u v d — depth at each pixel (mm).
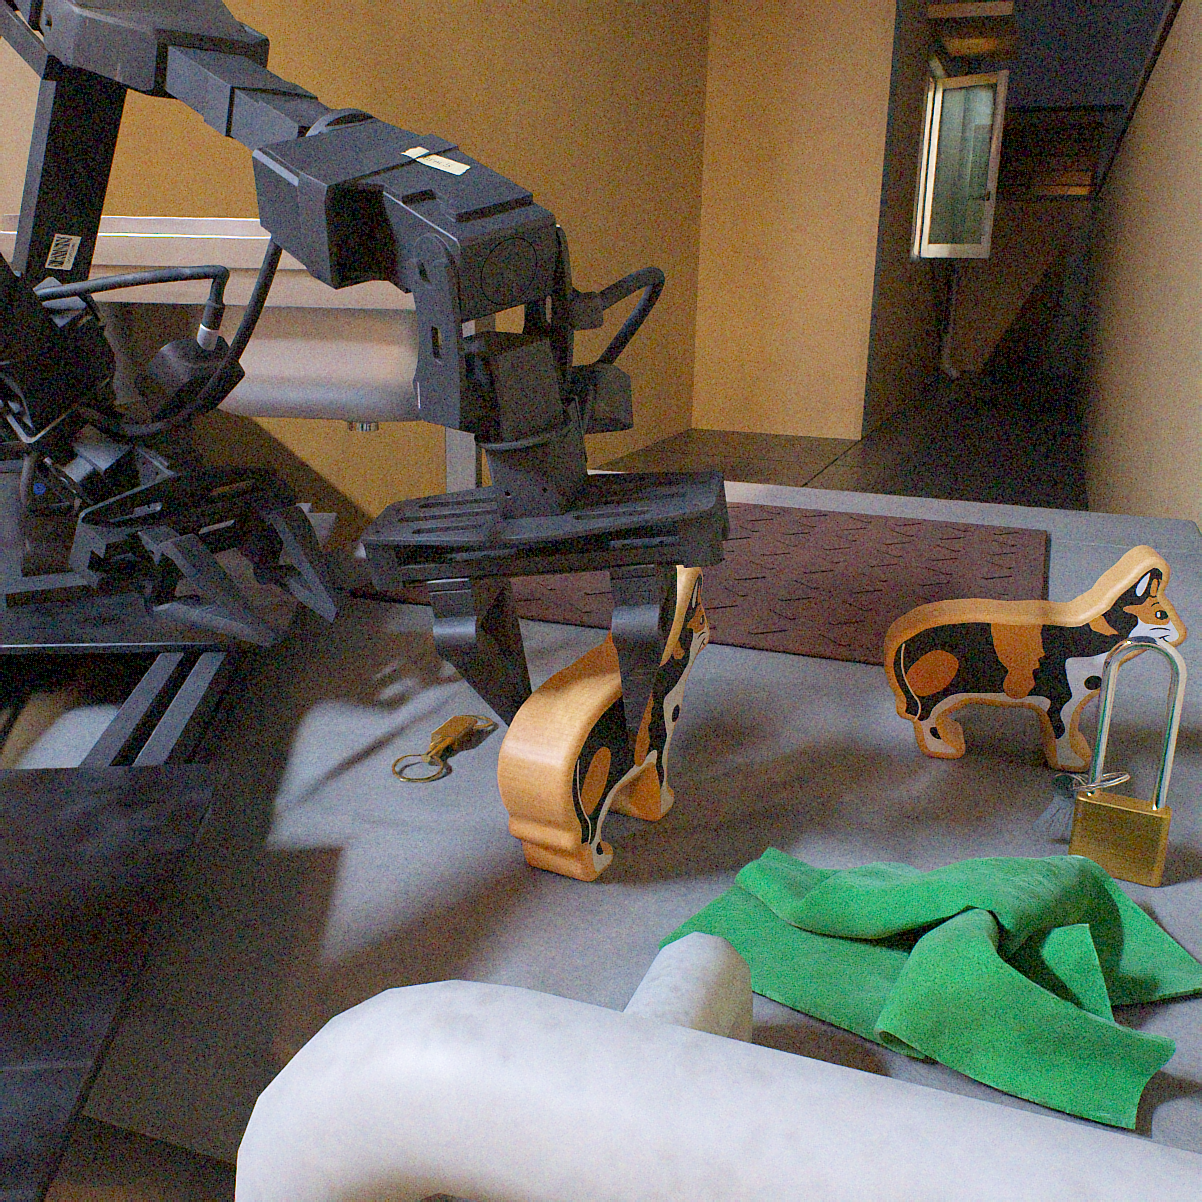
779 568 1072
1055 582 1070
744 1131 135
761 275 6069
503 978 457
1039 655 644
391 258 462
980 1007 398
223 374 636
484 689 518
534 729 502
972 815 604
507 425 460
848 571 1067
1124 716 746
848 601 964
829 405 6107
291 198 458
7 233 1507
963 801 620
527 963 467
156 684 645
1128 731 721
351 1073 152
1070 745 653
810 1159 132
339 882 525
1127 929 488
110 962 380
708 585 1009
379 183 446
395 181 448
